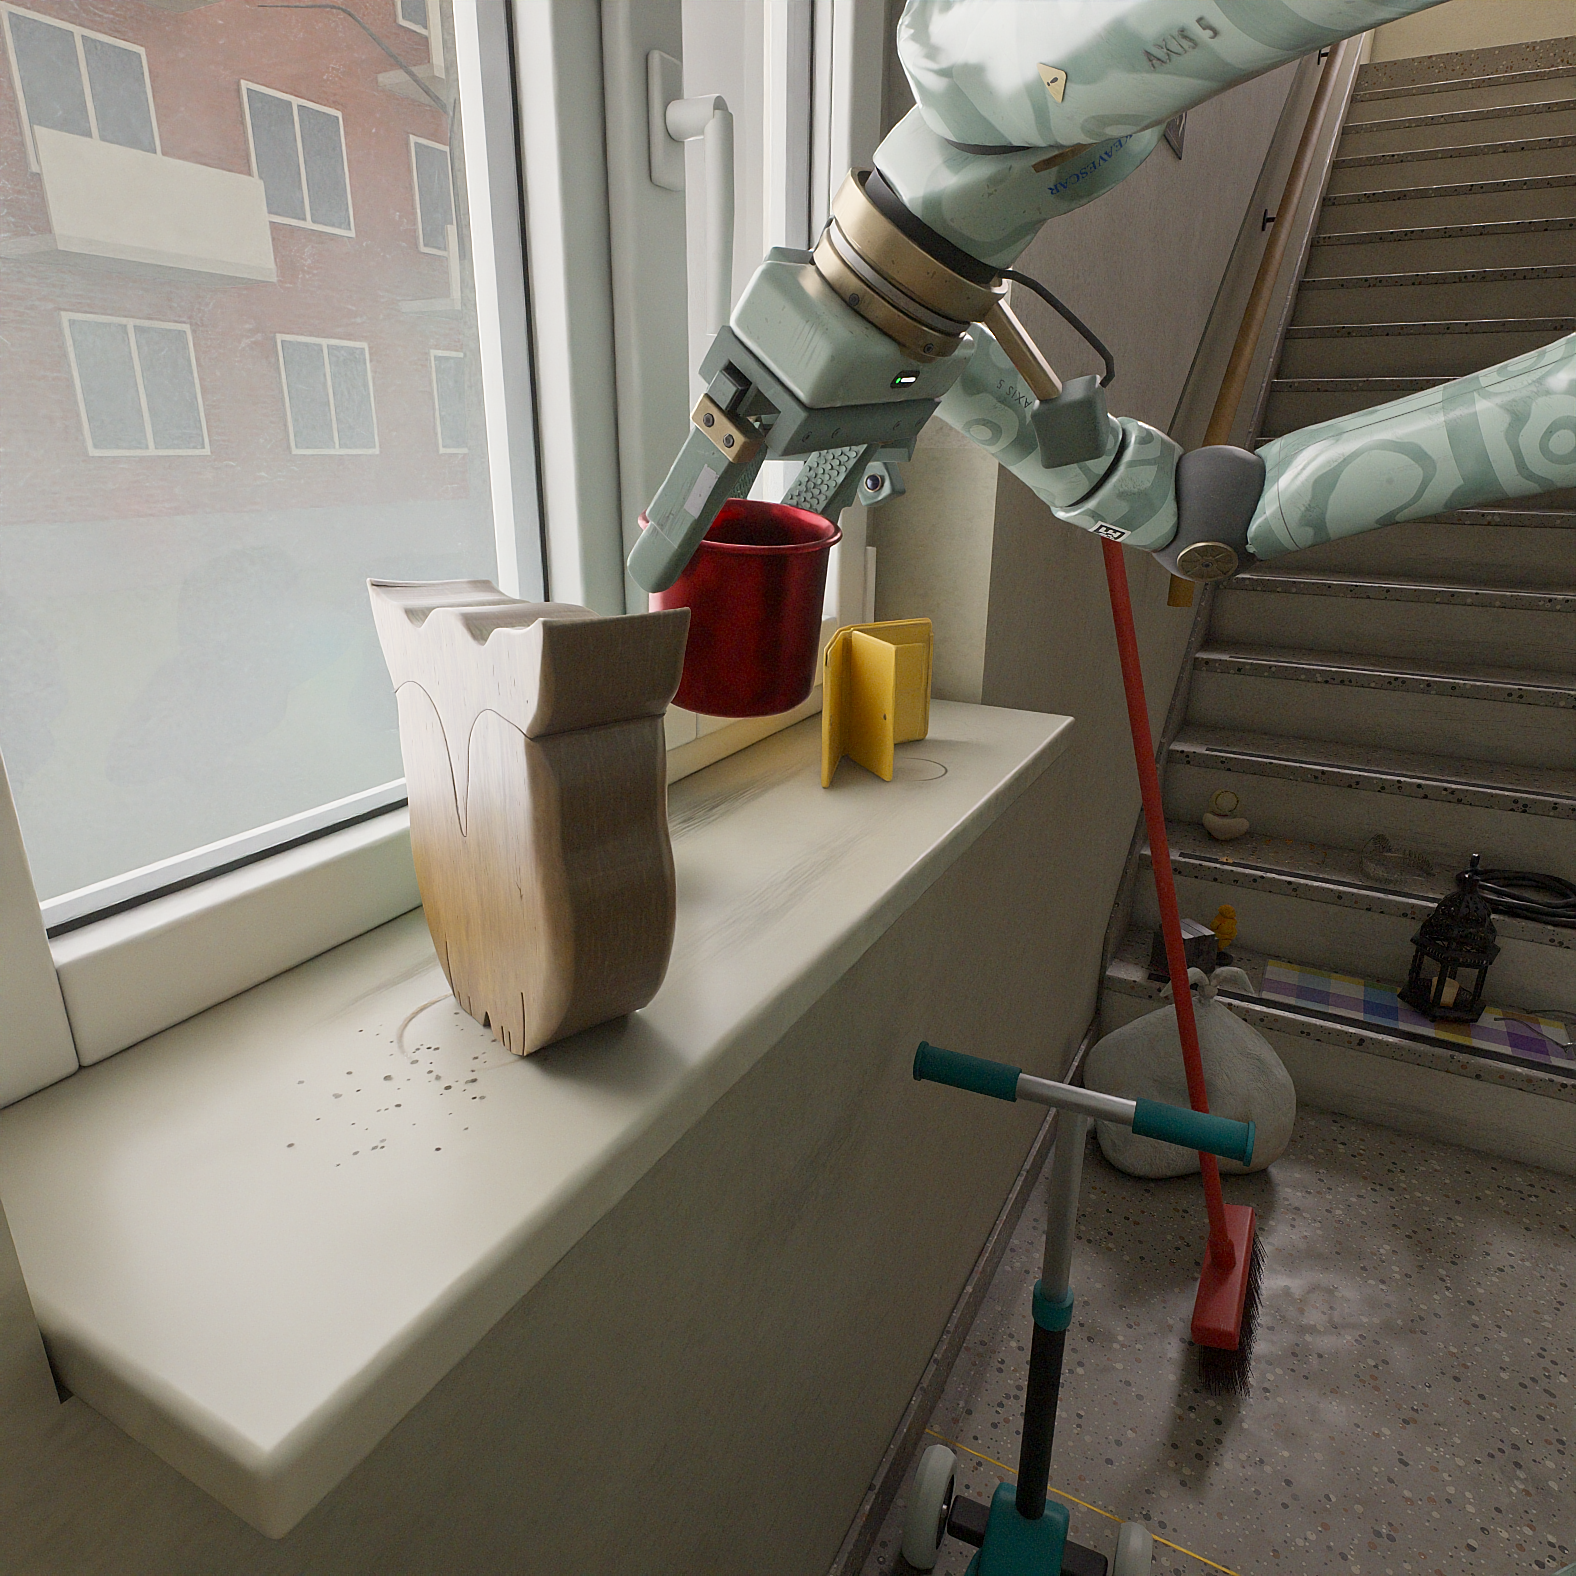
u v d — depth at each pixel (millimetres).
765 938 555
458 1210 357
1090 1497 1237
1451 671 2436
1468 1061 1819
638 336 642
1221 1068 1699
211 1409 284
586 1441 600
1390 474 620
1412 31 5226
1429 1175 1789
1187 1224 1671
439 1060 443
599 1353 597
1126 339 1384
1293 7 206
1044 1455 1044
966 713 1018
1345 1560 1170
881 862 656
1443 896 2058
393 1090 423
